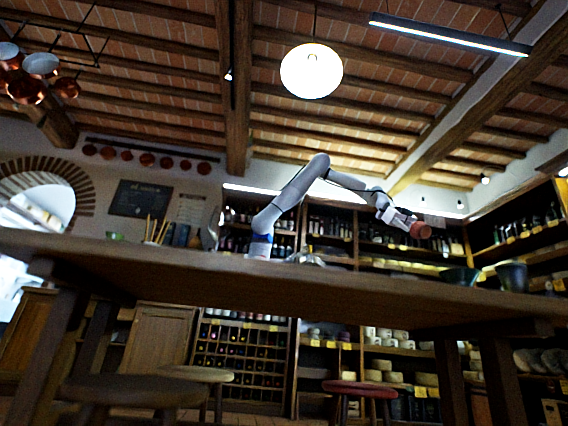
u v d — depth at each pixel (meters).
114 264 0.755
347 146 3.923
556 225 2.807
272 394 2.848
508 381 0.930
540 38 2.131
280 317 3.205
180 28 2.668
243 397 2.881
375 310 1.026
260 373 2.906
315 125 3.625
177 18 2.520
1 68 2.132
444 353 1.205
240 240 3.772
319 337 3.238
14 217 5.116
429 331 1.321
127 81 3.223
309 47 1.561
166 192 3.891
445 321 1.105
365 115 3.402
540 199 3.192
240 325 3.050
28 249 0.696
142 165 3.951
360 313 1.123
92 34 2.726
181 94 3.296
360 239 3.732
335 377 2.974
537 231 2.939
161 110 3.540
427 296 0.765
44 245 0.678
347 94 3.157
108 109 3.711
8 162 3.763
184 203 3.883
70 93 2.350
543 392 3.065
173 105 3.545
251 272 0.723
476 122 2.872
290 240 3.614
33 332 2.646
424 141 3.459
